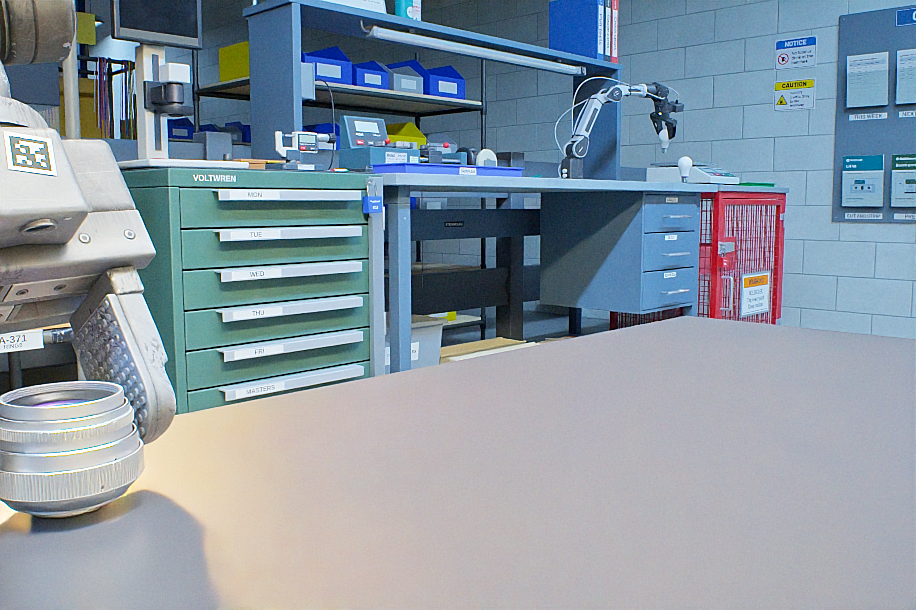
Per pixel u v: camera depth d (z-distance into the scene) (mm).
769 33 4818
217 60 9266
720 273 3550
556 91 5959
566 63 3522
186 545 243
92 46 11701
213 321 1833
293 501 280
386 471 312
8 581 218
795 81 4732
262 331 1927
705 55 5118
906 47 4288
